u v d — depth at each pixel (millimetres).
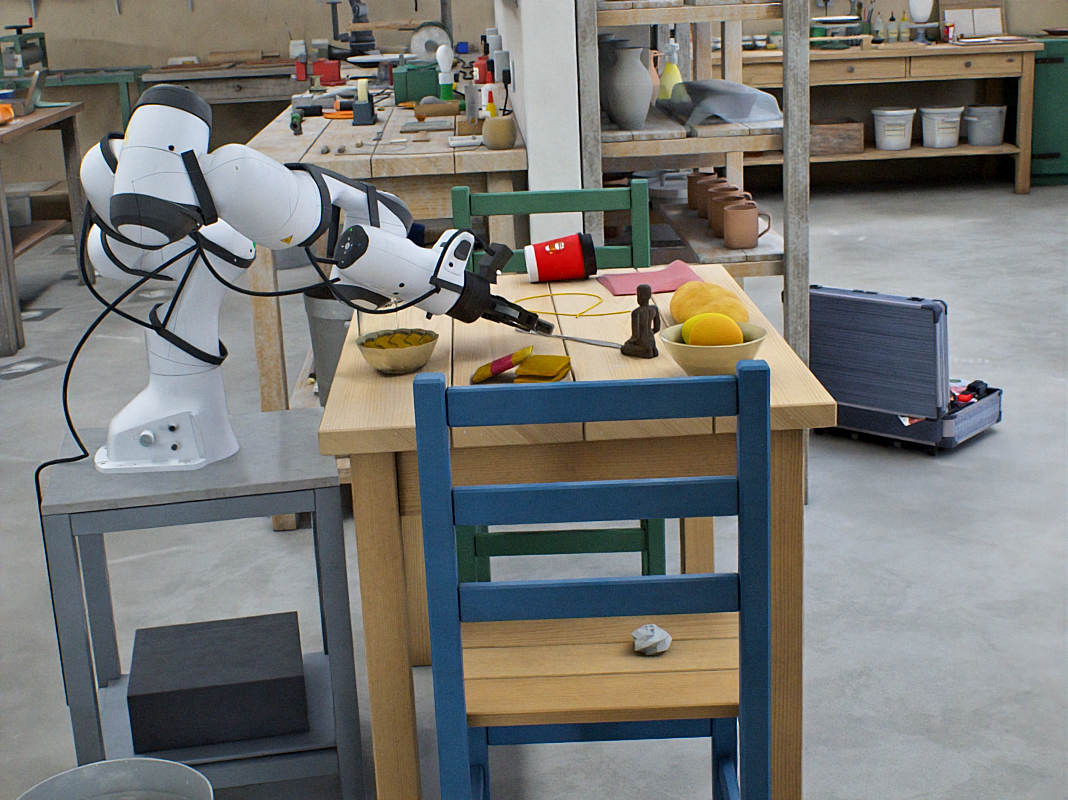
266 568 3585
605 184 4745
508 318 2320
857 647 3047
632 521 3775
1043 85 8249
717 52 8302
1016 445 4199
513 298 2745
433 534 1794
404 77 4755
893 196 8309
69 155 6777
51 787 2003
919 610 3201
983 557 3456
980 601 3229
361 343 2315
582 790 2575
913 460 4118
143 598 3444
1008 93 8640
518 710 1895
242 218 2074
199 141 2057
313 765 2444
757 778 1877
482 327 2543
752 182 8793
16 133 5745
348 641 2399
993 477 3961
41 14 8368
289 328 5931
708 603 1825
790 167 3601
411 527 2974
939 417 4022
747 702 1849
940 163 8812
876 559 3474
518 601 1825
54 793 2007
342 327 3818
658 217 4493
